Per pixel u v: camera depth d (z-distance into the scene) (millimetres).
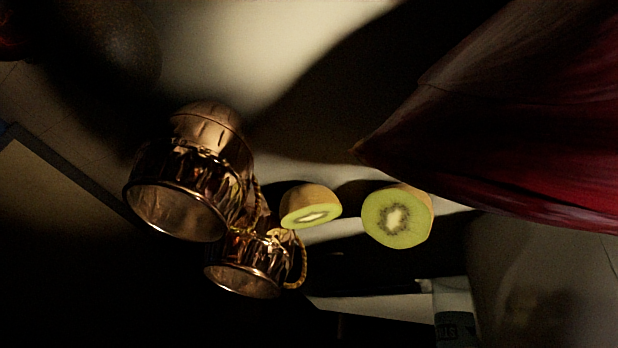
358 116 219
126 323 2296
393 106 204
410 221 238
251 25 192
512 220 229
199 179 195
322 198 265
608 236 192
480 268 239
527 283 203
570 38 87
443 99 120
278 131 257
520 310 199
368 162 158
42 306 1884
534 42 95
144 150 215
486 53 108
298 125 244
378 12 164
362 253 374
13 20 187
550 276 195
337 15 171
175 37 216
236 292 337
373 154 153
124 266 2353
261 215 297
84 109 1582
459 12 152
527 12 100
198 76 237
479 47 112
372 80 195
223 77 230
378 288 420
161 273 2612
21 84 1586
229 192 207
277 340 2460
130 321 2324
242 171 219
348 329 1905
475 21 153
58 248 2005
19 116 1858
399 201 238
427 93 128
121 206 2410
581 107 88
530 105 97
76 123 1714
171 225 264
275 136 262
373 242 346
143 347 2376
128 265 2381
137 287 2414
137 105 288
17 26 190
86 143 1857
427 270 356
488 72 106
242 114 254
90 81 180
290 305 2219
